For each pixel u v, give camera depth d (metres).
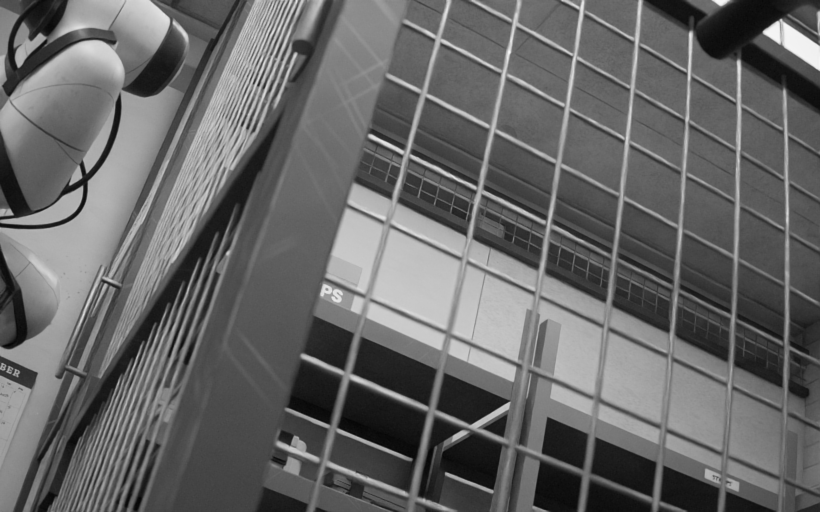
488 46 2.718
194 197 1.222
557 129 2.917
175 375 0.740
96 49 1.123
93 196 2.468
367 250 2.762
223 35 2.565
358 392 2.350
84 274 2.371
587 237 3.106
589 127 2.883
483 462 2.521
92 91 1.119
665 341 3.102
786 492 2.405
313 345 2.216
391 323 2.695
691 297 0.692
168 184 1.728
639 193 3.062
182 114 2.626
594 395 0.618
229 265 0.627
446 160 3.100
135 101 2.639
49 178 1.133
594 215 3.188
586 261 3.108
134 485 2.108
